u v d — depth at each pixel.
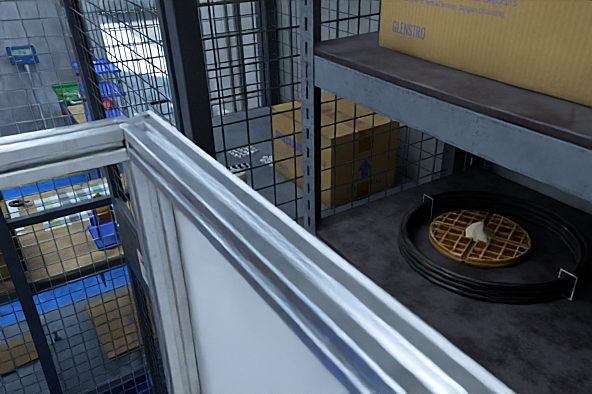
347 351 0.295
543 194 1.153
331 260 0.358
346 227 1.050
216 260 0.579
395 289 0.877
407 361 0.290
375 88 0.754
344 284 0.335
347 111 1.422
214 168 0.491
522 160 0.575
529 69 0.626
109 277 3.400
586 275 0.882
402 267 0.930
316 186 1.044
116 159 0.598
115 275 3.416
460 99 0.625
